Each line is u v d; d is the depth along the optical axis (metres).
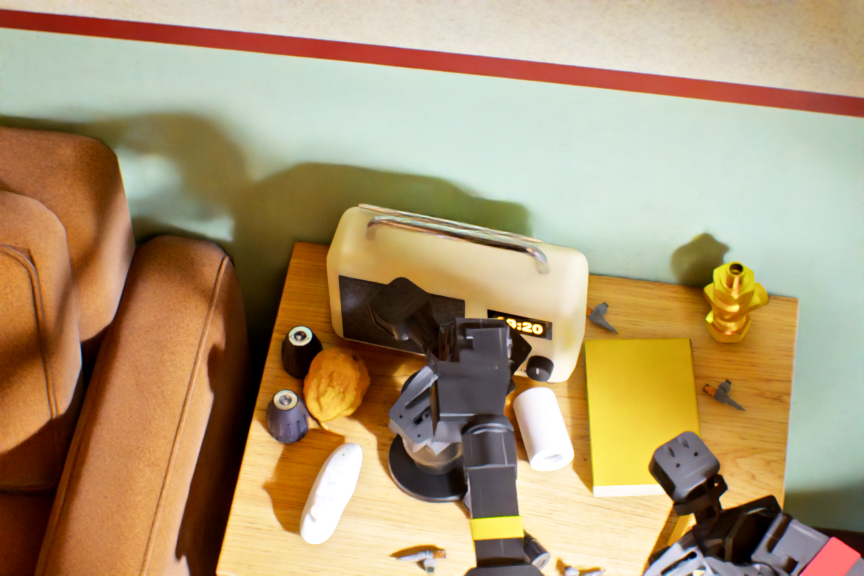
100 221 2.341
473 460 1.952
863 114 2.205
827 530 2.832
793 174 2.295
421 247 2.306
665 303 2.452
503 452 1.956
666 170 2.321
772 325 2.432
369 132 2.345
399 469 2.320
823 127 2.230
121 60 2.311
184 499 2.351
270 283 2.589
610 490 2.301
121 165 2.453
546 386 2.391
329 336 2.433
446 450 2.250
